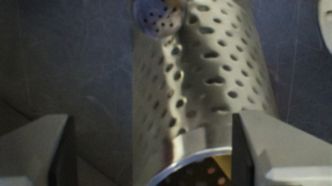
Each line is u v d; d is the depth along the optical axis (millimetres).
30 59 482
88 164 553
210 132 362
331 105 565
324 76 543
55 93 505
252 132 157
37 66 487
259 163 132
